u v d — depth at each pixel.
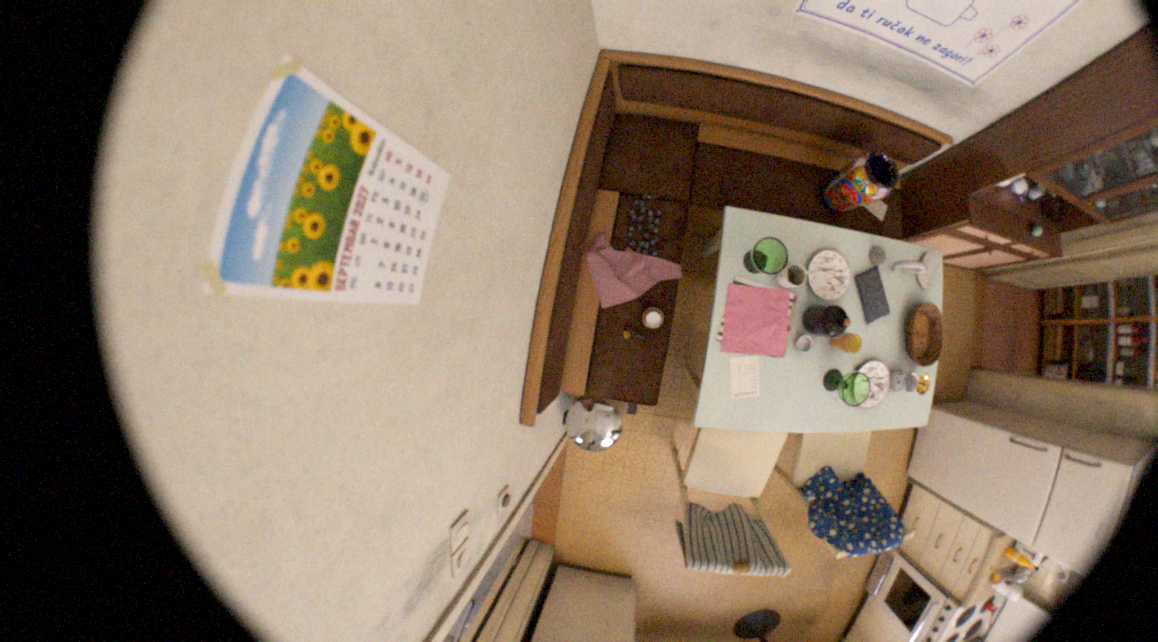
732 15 0.836
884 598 1.027
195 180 0.090
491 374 0.653
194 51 0.064
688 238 1.833
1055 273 1.162
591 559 1.435
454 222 0.463
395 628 0.208
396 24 0.248
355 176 0.254
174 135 0.067
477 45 0.410
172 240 0.076
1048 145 0.565
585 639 0.853
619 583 1.306
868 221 1.374
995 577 0.521
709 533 0.865
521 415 0.840
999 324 1.655
